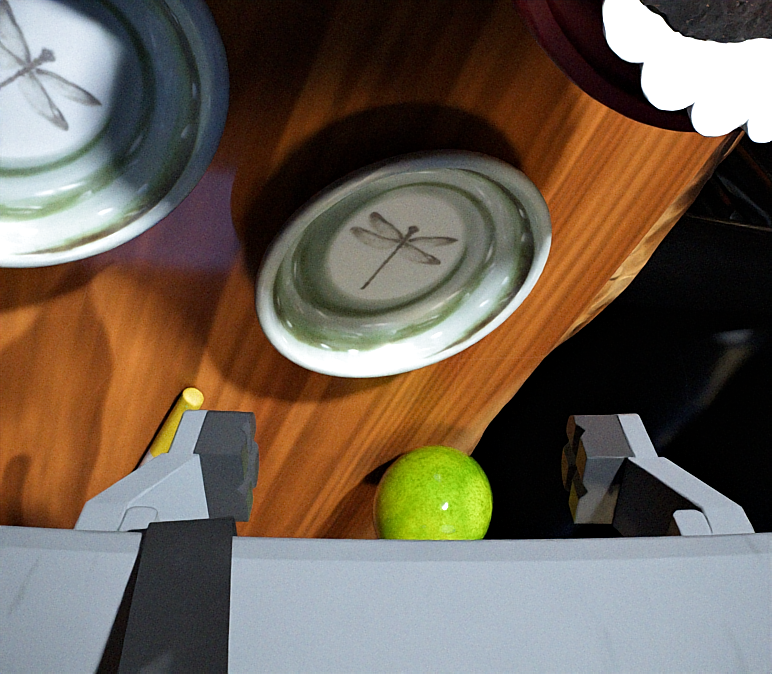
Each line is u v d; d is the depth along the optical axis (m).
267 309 0.235
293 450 0.344
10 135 0.181
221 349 0.279
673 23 0.137
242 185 0.227
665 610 0.105
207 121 0.181
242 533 0.389
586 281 0.315
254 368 0.292
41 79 0.173
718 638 0.101
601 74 0.127
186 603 0.102
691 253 0.466
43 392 0.266
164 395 0.288
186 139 0.188
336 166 0.232
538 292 0.311
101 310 0.246
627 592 0.109
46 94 0.176
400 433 0.361
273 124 0.214
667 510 0.143
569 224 0.285
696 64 0.139
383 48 0.206
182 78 0.179
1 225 0.191
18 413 0.270
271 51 0.197
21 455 0.289
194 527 0.119
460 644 0.101
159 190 0.194
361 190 0.229
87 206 0.197
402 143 0.233
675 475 0.145
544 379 0.814
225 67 0.171
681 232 0.465
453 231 0.257
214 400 0.300
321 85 0.209
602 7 0.107
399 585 0.110
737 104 0.140
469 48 0.214
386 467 0.381
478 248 0.265
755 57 0.146
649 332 0.682
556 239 0.289
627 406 0.716
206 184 0.222
